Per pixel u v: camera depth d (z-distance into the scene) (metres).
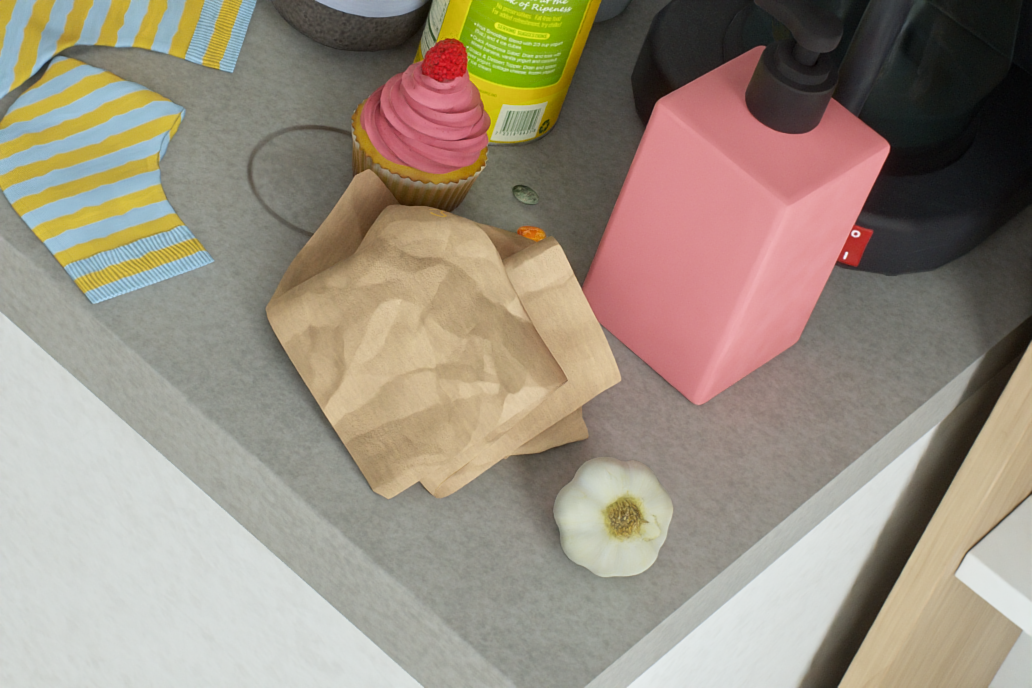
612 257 1.258
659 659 1.202
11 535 1.355
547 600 1.157
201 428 1.187
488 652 1.129
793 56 1.190
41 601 1.361
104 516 1.297
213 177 1.289
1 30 1.320
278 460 1.174
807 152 1.199
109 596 1.321
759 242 1.194
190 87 1.330
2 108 1.287
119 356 1.205
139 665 1.327
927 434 1.371
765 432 1.260
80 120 1.285
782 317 1.263
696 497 1.220
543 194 1.339
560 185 1.346
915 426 1.317
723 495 1.225
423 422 1.178
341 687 1.230
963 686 1.691
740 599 1.274
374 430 1.180
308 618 1.226
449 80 1.274
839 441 1.268
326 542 1.162
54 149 1.269
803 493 1.238
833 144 1.209
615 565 1.159
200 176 1.287
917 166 1.352
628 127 1.391
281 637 1.244
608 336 1.279
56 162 1.263
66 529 1.322
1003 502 1.394
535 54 1.318
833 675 1.582
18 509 1.342
